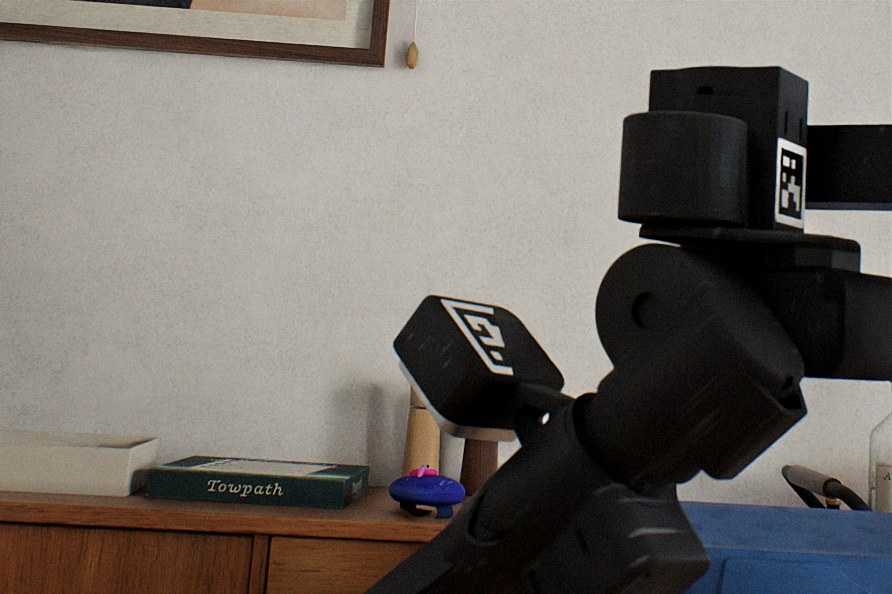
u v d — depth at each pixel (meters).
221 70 2.432
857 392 2.424
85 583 1.863
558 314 2.407
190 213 2.388
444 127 2.446
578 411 0.542
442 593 0.545
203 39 2.413
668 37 2.503
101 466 1.984
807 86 0.592
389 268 2.398
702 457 0.514
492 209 2.428
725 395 0.507
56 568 1.864
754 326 0.522
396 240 2.407
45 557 1.865
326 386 2.358
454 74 2.463
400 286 2.394
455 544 0.540
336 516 1.906
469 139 2.446
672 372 0.513
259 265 2.382
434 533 1.890
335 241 2.399
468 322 0.589
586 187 2.447
